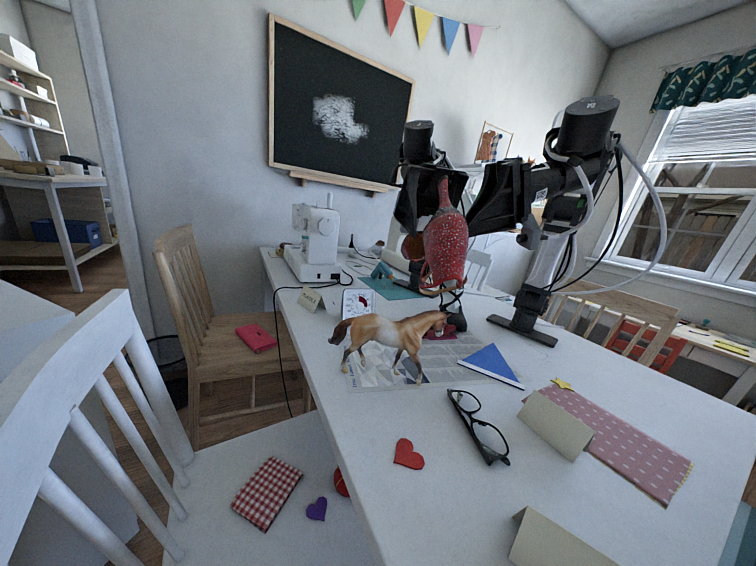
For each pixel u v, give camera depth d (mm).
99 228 2588
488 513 290
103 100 936
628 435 436
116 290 384
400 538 256
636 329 1477
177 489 504
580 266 2326
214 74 1057
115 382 1272
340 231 1578
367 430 371
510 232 2037
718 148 1656
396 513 276
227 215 1267
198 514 472
